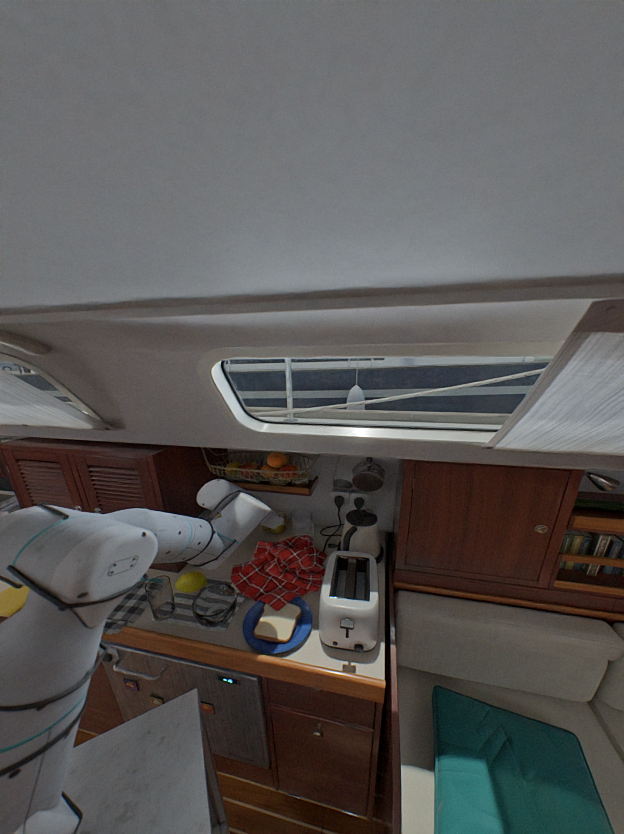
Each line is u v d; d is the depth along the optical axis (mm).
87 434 959
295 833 872
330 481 1236
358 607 702
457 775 706
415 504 884
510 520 838
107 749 583
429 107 99
